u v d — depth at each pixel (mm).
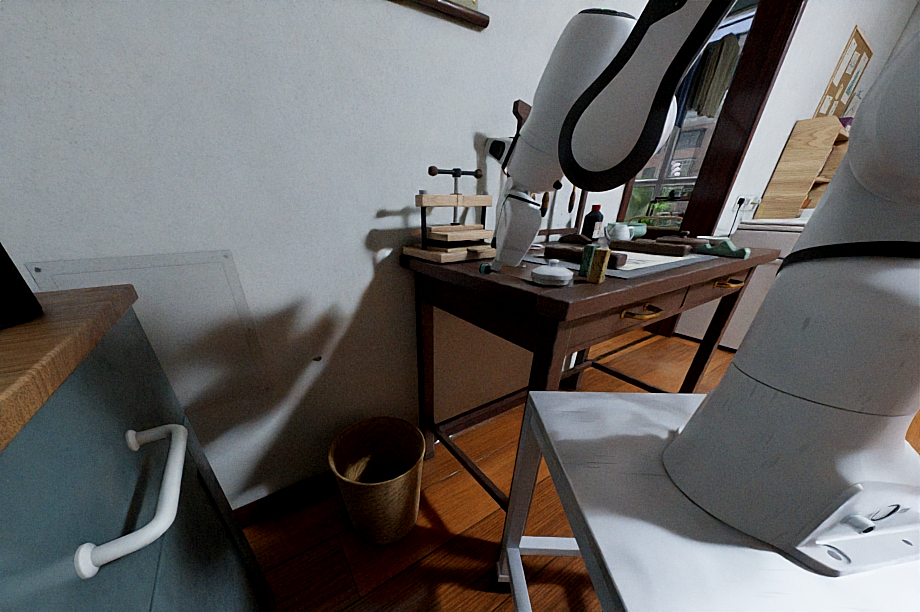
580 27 331
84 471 208
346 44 617
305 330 802
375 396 1014
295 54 582
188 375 697
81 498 198
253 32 542
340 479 744
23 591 144
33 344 211
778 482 266
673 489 333
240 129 583
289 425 887
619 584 250
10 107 444
